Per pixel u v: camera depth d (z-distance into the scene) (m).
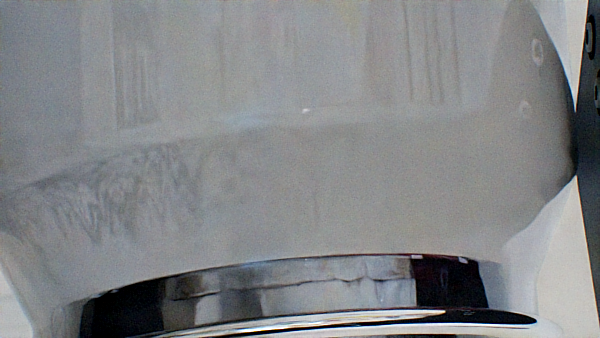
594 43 0.173
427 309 0.159
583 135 0.180
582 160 0.181
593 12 0.174
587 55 0.177
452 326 0.161
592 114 0.175
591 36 0.173
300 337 0.157
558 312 0.462
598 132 0.172
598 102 0.169
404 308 0.159
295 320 0.156
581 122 0.181
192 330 0.157
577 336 0.462
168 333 0.158
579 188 0.183
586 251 0.467
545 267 0.463
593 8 0.174
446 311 0.160
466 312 0.162
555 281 0.463
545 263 0.463
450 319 0.160
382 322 0.157
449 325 0.160
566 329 0.461
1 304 0.418
